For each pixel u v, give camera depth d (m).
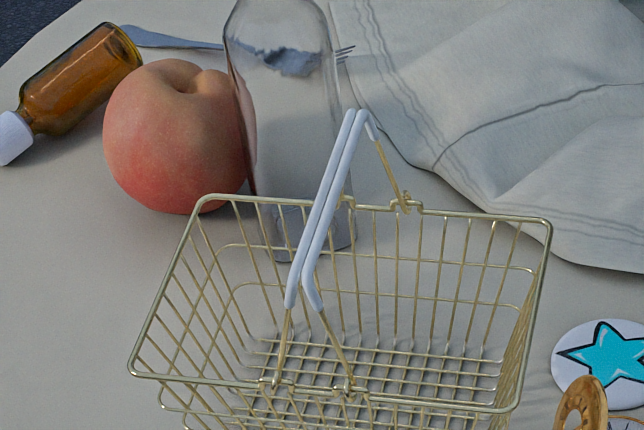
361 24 1.010
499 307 0.824
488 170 0.872
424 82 0.937
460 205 0.882
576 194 0.842
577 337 0.796
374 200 0.893
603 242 0.830
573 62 0.921
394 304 0.833
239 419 0.736
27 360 0.831
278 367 0.699
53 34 1.041
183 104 0.852
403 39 0.994
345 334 0.818
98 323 0.845
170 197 0.867
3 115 0.941
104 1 1.062
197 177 0.859
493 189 0.862
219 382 0.708
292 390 0.700
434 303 0.797
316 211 0.687
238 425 0.785
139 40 1.022
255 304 0.844
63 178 0.935
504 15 0.943
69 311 0.854
